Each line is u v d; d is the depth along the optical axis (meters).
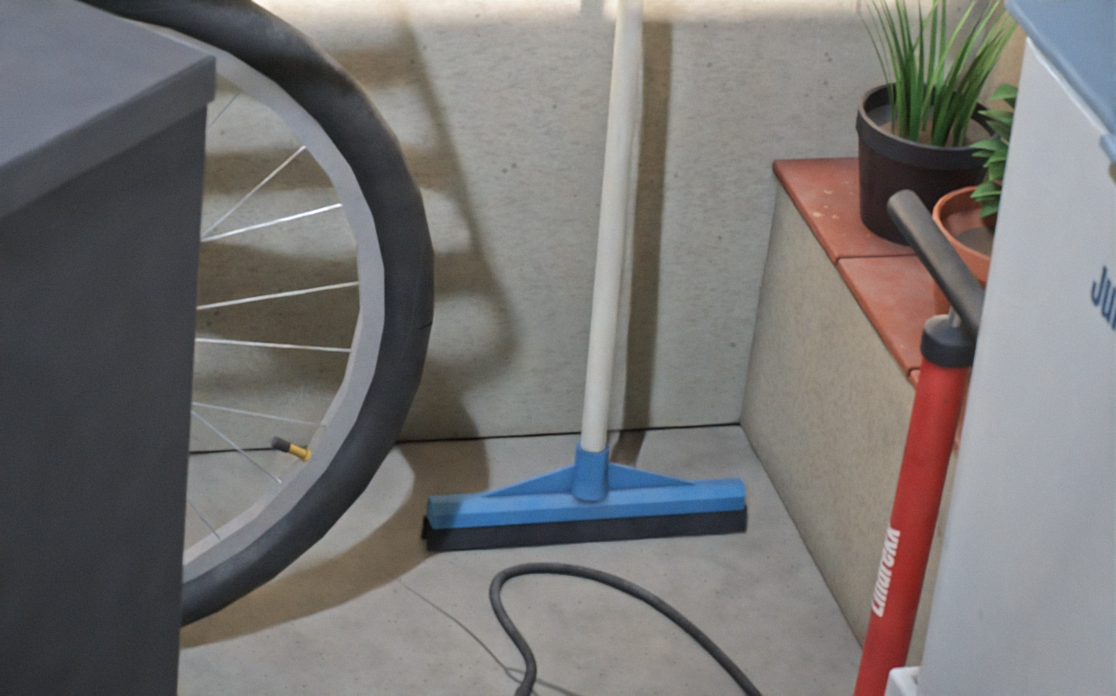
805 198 2.707
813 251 2.697
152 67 1.499
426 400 2.831
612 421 2.888
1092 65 1.665
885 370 2.532
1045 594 1.722
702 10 2.681
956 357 2.094
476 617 2.610
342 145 2.307
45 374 1.489
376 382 2.425
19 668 1.562
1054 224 1.687
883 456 2.541
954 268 2.089
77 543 1.569
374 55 2.636
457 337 2.802
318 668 2.529
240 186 2.674
